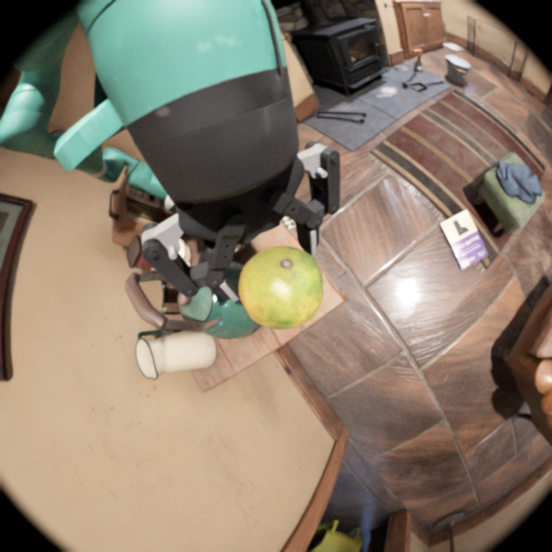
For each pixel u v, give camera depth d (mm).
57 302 317
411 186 932
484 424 552
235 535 212
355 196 1093
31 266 266
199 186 67
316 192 155
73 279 396
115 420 287
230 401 614
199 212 96
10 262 184
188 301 341
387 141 992
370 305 1019
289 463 556
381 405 917
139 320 544
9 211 190
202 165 59
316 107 1208
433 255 874
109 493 135
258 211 117
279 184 109
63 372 246
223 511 270
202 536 170
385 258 999
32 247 282
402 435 820
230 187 70
